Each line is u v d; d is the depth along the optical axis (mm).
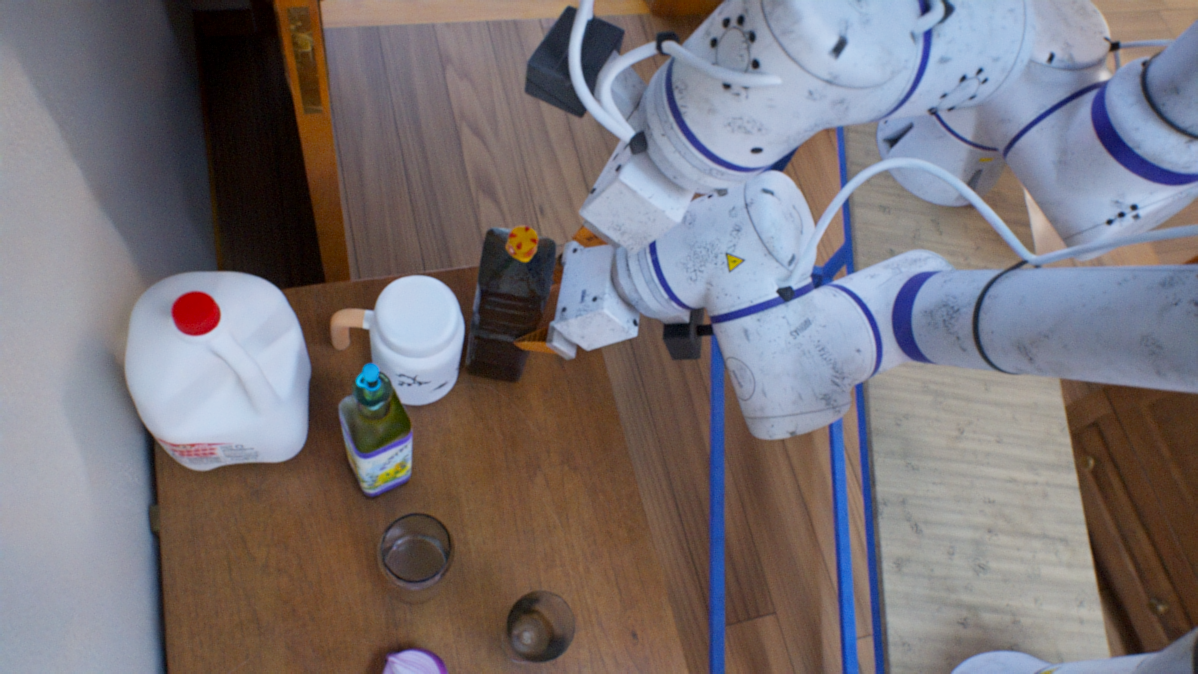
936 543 1083
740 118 526
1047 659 1048
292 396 890
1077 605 1085
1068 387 2201
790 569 1861
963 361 739
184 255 1442
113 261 973
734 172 576
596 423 1075
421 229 2029
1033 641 1054
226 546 934
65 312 777
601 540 1015
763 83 491
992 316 687
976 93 584
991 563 1086
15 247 678
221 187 1974
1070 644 1062
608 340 895
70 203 842
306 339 1047
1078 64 1080
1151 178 999
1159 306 566
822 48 463
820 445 1997
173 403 798
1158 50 2830
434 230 2035
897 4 493
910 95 542
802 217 790
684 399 1979
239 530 943
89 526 754
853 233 1271
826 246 2238
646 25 2436
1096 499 1920
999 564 1088
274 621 913
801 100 497
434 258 2004
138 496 928
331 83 2150
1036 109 1097
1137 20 2874
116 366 919
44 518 654
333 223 1264
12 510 598
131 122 1181
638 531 1029
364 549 960
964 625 1046
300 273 1924
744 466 1939
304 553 946
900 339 789
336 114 2115
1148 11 2906
